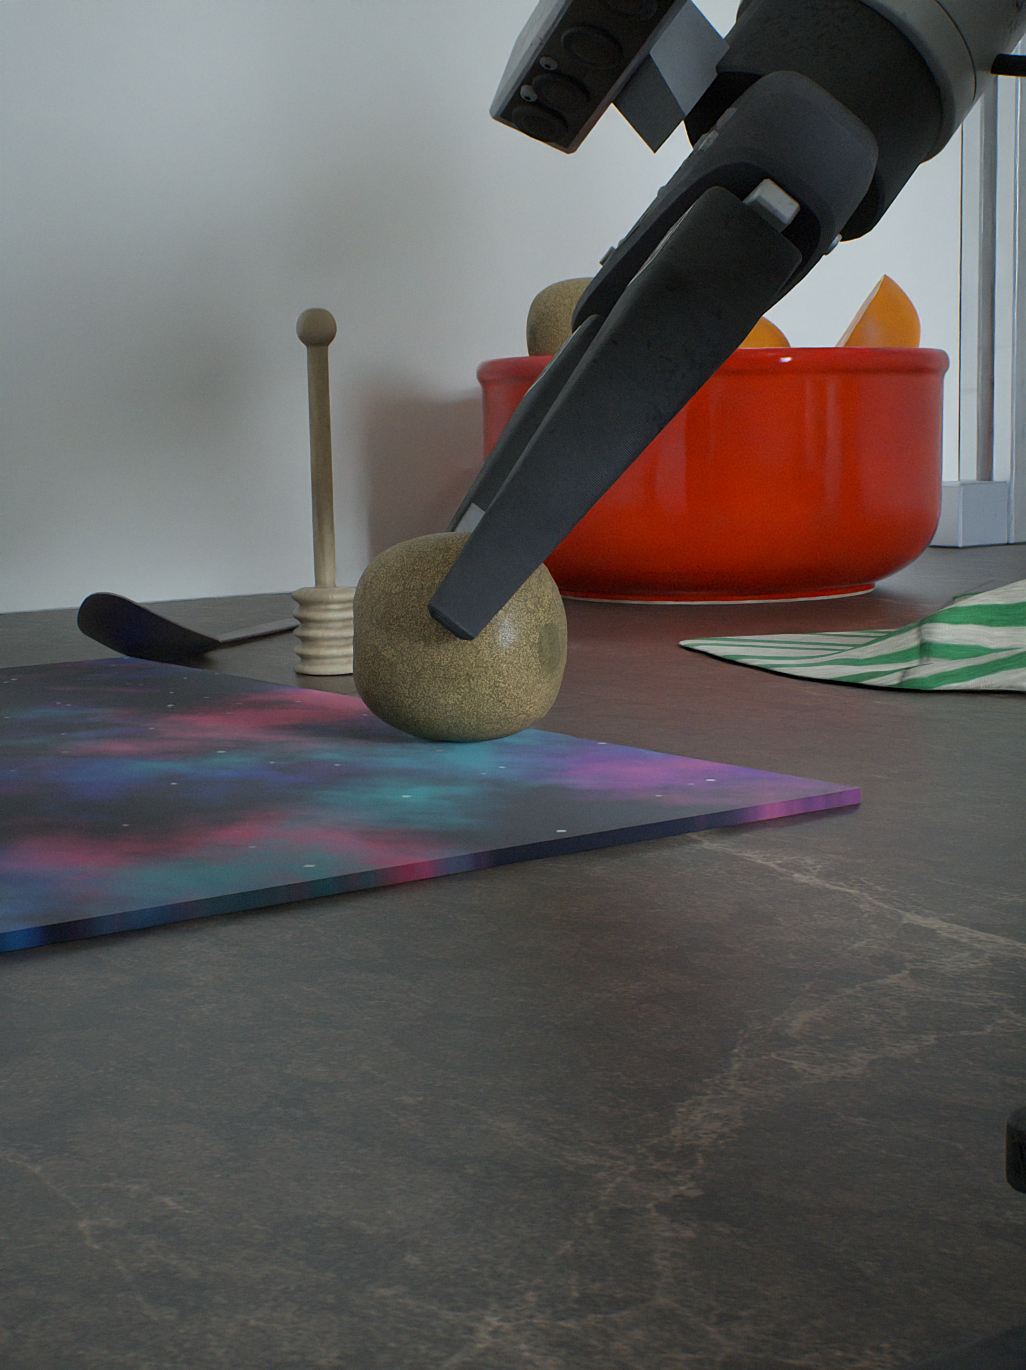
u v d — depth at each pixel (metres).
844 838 0.374
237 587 0.932
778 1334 0.173
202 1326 0.177
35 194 0.860
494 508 0.443
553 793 0.408
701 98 0.513
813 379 0.810
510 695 0.455
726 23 1.069
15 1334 0.176
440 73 0.970
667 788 0.411
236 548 0.929
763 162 0.441
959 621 0.602
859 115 0.490
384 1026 0.263
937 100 0.506
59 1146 0.222
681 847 0.369
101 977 0.290
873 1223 0.196
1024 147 1.149
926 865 0.350
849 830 0.381
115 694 0.573
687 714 0.534
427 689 0.456
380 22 0.949
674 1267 0.187
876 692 0.568
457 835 0.368
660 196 0.503
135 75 0.881
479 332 0.996
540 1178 0.210
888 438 0.831
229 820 0.387
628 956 0.295
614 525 0.825
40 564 0.876
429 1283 0.185
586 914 0.321
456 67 0.975
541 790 0.411
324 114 0.936
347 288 0.951
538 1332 0.174
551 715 0.537
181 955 0.301
